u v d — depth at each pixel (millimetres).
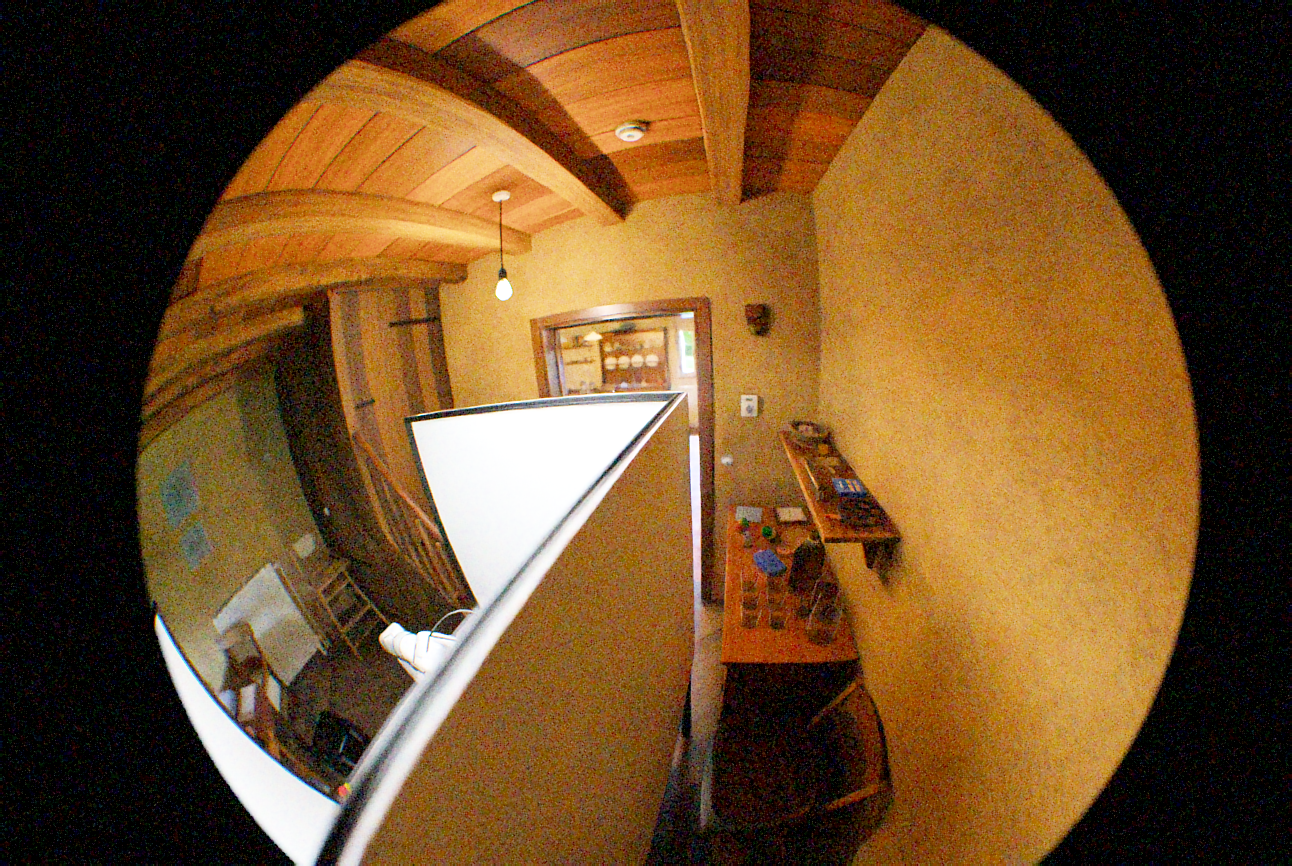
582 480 935
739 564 1503
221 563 670
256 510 1122
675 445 638
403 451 1658
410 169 487
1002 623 337
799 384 1702
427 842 56
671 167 1019
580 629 255
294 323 828
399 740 86
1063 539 225
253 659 642
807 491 1071
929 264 508
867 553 927
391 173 446
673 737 771
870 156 545
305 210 260
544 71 298
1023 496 329
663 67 358
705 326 1645
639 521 418
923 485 687
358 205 457
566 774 203
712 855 810
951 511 558
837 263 1130
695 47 241
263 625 955
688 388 6375
